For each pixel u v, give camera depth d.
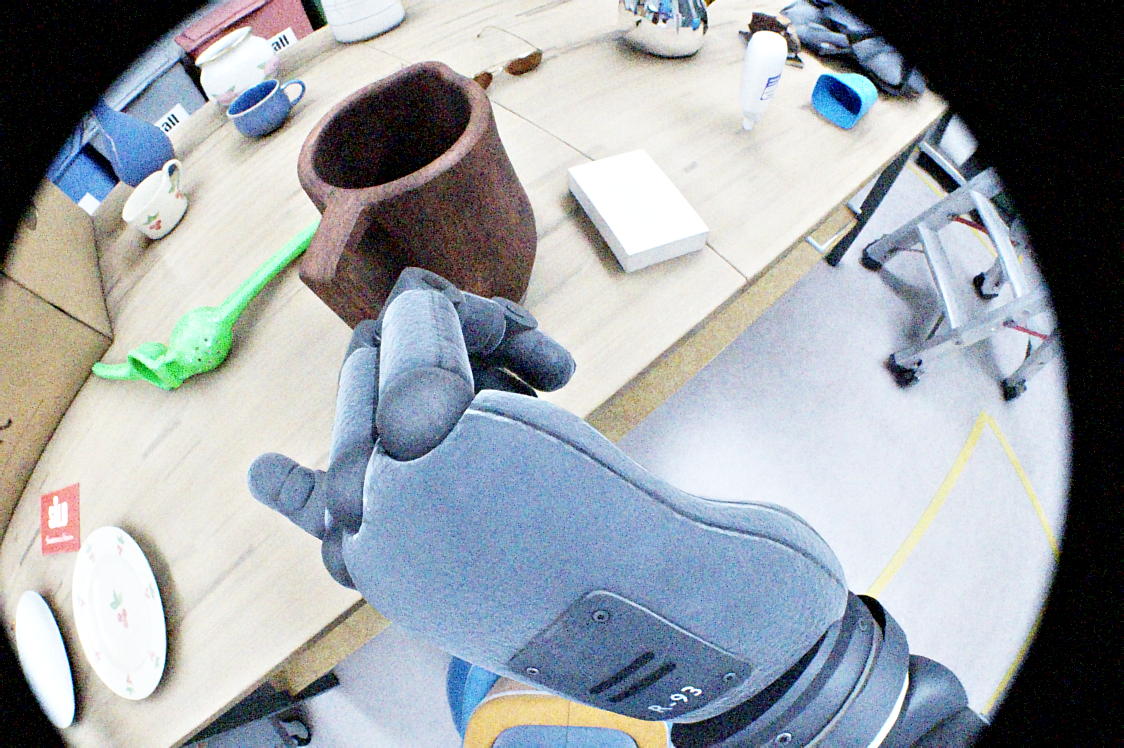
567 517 0.077
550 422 0.081
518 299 0.334
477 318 0.123
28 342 0.311
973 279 1.191
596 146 0.399
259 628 0.328
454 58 0.468
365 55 0.500
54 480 0.397
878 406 1.173
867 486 1.127
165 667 0.328
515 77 0.442
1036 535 0.965
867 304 1.248
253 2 0.903
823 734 0.069
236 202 0.446
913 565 1.050
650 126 0.401
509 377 0.146
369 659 1.179
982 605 0.965
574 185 0.370
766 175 0.374
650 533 0.079
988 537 1.014
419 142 0.271
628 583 0.078
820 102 0.390
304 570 0.336
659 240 0.337
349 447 0.097
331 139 0.225
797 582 0.079
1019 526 0.992
